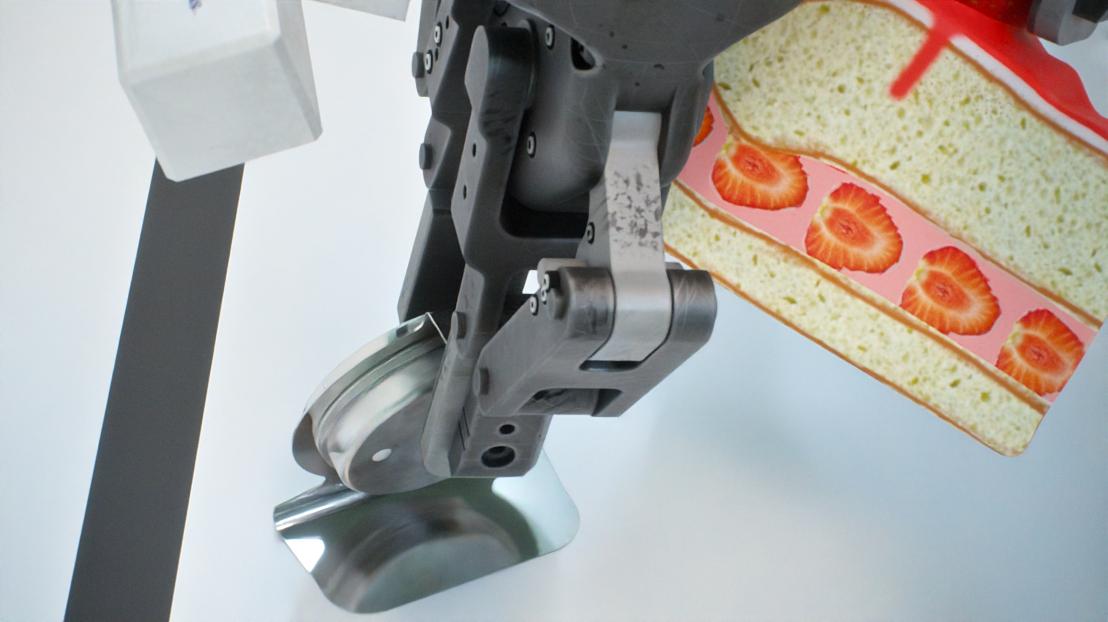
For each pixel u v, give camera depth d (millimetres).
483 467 547
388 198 672
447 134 537
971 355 554
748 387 636
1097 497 619
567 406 508
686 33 455
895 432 629
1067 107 547
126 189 668
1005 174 545
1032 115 542
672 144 467
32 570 585
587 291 460
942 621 592
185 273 649
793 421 629
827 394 636
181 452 611
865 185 550
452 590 589
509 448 547
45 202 663
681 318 464
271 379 628
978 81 542
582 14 451
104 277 647
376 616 583
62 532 593
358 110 693
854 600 594
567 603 588
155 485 604
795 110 549
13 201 663
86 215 661
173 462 608
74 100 689
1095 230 544
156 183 670
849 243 553
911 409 634
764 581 596
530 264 509
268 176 674
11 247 652
